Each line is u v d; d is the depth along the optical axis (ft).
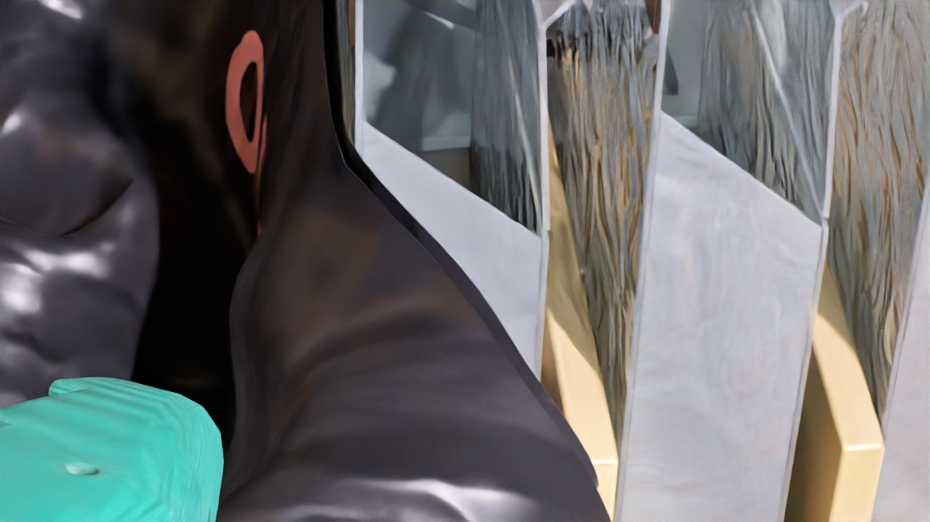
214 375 1.728
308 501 1.263
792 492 1.626
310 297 1.422
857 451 1.490
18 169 1.743
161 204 1.702
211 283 1.745
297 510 1.260
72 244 1.652
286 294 1.441
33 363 1.649
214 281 1.746
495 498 1.275
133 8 1.828
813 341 1.557
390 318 1.359
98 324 1.667
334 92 1.403
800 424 1.596
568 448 1.299
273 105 1.656
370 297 1.376
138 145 1.736
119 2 1.831
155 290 1.698
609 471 1.481
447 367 1.314
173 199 1.719
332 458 1.281
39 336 1.646
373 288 1.375
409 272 1.354
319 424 1.306
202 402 1.720
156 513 0.378
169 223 1.705
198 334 1.747
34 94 1.750
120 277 1.668
